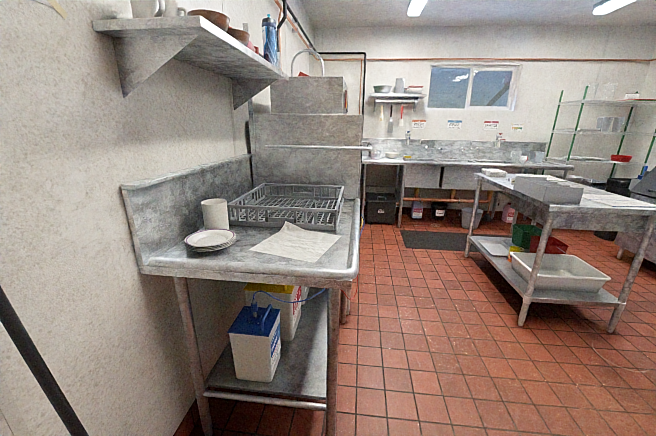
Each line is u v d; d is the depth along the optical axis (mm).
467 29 3601
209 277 888
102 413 796
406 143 4078
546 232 1724
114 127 798
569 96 3701
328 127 1638
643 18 3151
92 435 766
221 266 874
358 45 3799
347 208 1566
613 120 3433
